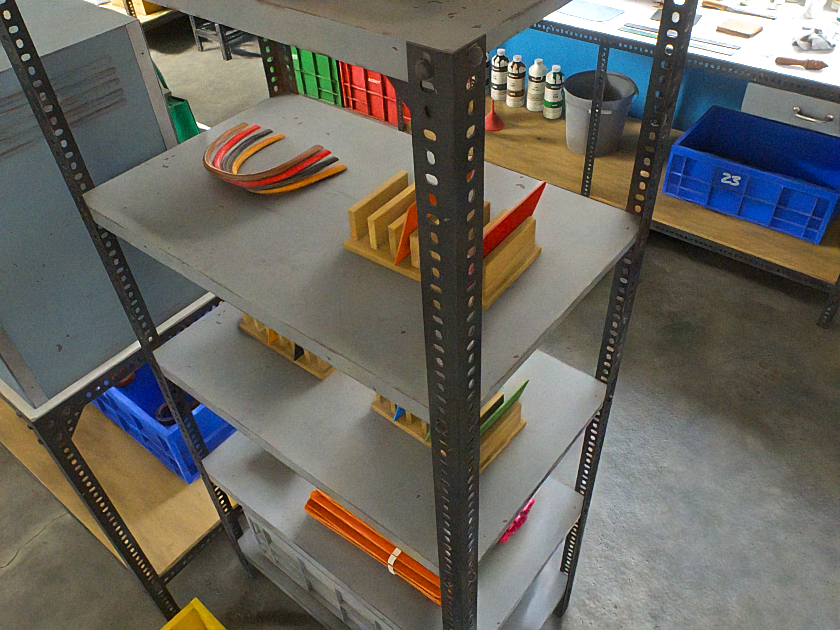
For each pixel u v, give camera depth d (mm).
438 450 800
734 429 2209
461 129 513
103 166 1191
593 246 954
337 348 835
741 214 2665
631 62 3188
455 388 701
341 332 855
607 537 1962
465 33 492
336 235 1001
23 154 1079
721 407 2274
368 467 1141
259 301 905
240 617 1847
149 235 1024
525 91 3542
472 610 1090
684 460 2134
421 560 1038
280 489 1541
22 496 2156
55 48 1062
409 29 502
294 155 1171
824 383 2326
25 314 1189
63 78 1076
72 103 1106
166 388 1388
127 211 1073
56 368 1279
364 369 808
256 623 1833
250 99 4078
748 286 2692
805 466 2098
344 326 863
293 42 564
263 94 4118
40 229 1149
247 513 1673
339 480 1126
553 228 988
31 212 1125
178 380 1311
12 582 1950
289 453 1169
